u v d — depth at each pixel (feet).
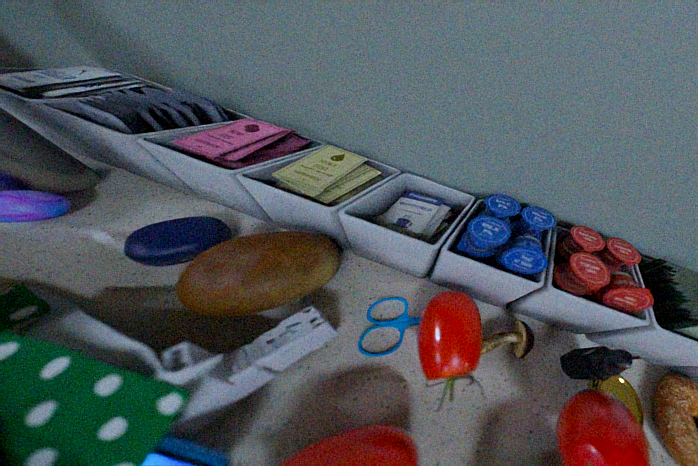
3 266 0.527
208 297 0.461
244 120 0.725
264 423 0.449
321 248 0.606
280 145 0.750
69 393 0.338
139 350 0.390
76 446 0.316
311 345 0.525
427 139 0.729
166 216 0.723
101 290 0.540
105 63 0.891
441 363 0.501
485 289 0.687
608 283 0.573
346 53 0.594
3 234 0.574
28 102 0.604
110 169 0.801
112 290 0.545
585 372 0.601
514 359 0.668
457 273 0.654
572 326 0.730
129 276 0.576
